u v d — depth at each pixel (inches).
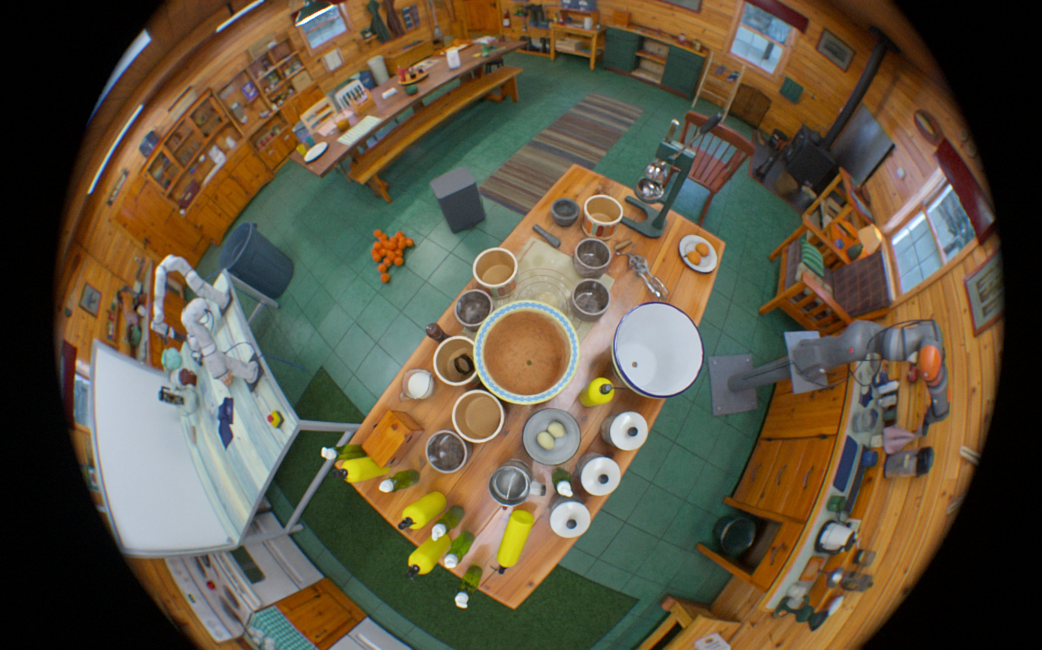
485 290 40.13
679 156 31.81
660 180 36.95
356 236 94.70
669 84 126.62
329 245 94.23
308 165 71.91
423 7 133.96
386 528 56.76
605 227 42.14
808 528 23.64
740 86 104.48
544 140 109.56
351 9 95.23
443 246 90.02
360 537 54.97
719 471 59.09
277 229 102.01
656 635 35.04
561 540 29.23
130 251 45.46
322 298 85.12
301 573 41.14
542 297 40.89
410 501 31.67
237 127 83.71
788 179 94.07
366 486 32.28
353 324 80.74
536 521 30.58
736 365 69.78
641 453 63.52
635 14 106.45
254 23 49.87
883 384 27.43
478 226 92.45
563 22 120.88
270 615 18.26
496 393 28.85
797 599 14.78
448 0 143.05
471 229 92.15
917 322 14.19
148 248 59.72
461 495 32.13
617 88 131.21
